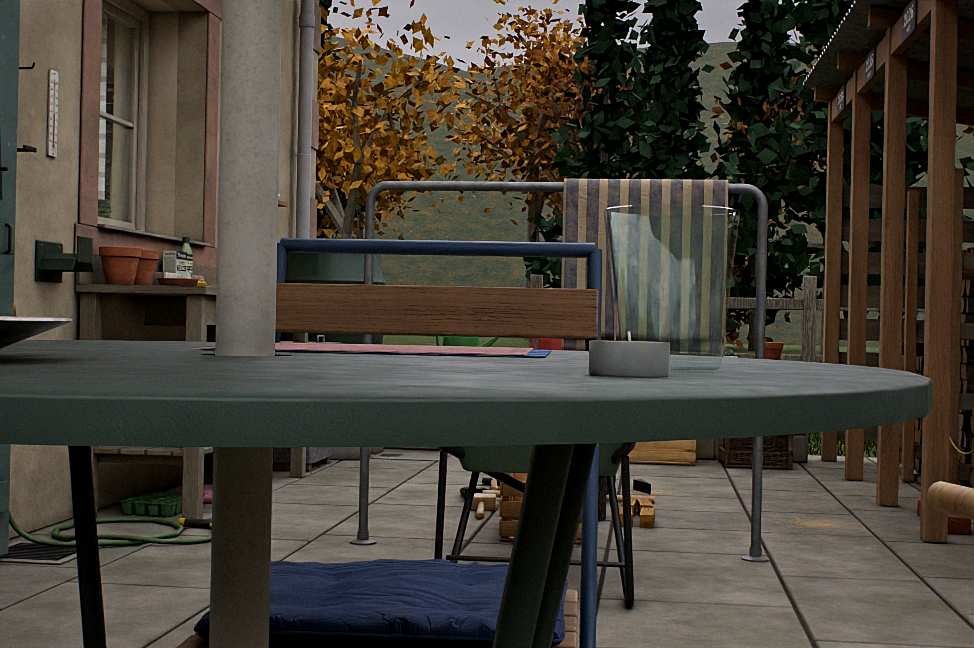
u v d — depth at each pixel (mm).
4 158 3934
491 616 1186
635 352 604
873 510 5500
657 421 476
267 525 814
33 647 2956
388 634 1161
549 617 966
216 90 6287
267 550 815
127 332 5311
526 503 589
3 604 3384
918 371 6876
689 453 7094
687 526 4946
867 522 5149
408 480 6177
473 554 4258
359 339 7078
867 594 3750
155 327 5610
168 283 4821
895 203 5616
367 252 1587
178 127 6187
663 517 5164
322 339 7018
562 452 581
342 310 1548
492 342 7692
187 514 4775
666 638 3171
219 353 808
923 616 3477
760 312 4255
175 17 6191
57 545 4184
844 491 6110
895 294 5615
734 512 5351
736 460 7010
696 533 4780
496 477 3931
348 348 955
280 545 4350
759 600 3633
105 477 5126
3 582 3658
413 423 436
